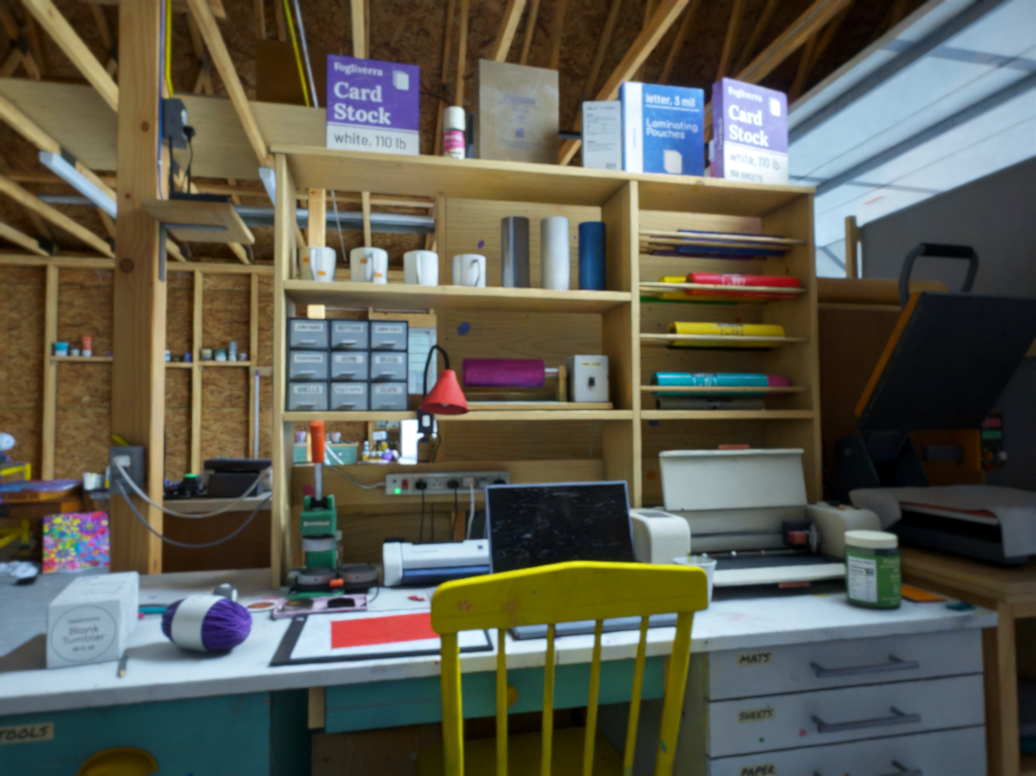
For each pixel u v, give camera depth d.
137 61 1.595
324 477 1.626
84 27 4.716
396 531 1.754
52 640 0.964
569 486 1.386
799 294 1.756
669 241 1.709
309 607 1.231
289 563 1.551
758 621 1.168
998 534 1.447
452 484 1.620
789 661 1.144
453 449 1.786
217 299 6.792
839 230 4.681
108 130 3.794
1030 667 1.633
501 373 1.598
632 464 1.594
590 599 0.964
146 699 0.909
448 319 1.797
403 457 3.701
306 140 3.941
